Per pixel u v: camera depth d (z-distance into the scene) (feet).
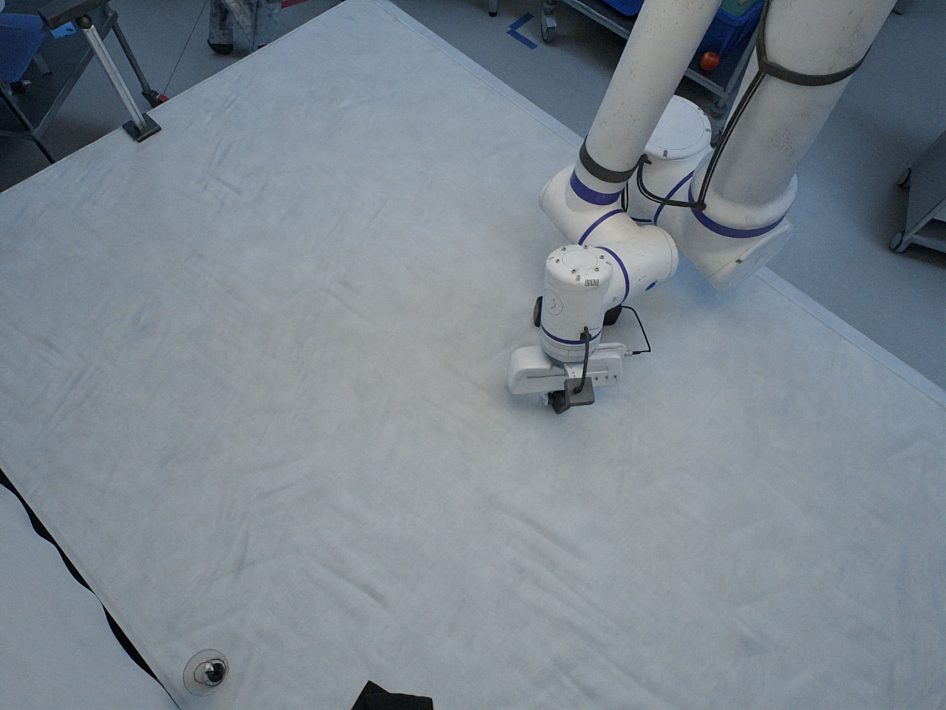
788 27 2.265
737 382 4.015
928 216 7.319
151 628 3.236
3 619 2.411
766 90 2.525
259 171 4.602
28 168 7.943
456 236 4.425
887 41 9.796
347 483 3.611
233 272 4.207
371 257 4.313
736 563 3.514
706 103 9.031
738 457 3.791
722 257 3.468
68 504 3.491
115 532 3.436
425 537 3.497
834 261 7.882
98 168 4.542
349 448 3.704
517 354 3.557
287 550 3.433
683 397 3.951
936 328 7.508
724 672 3.267
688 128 3.653
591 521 3.579
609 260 3.117
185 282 4.156
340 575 3.388
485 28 9.532
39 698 2.153
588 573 3.452
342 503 3.559
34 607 2.669
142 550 3.401
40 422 3.690
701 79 8.123
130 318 4.019
